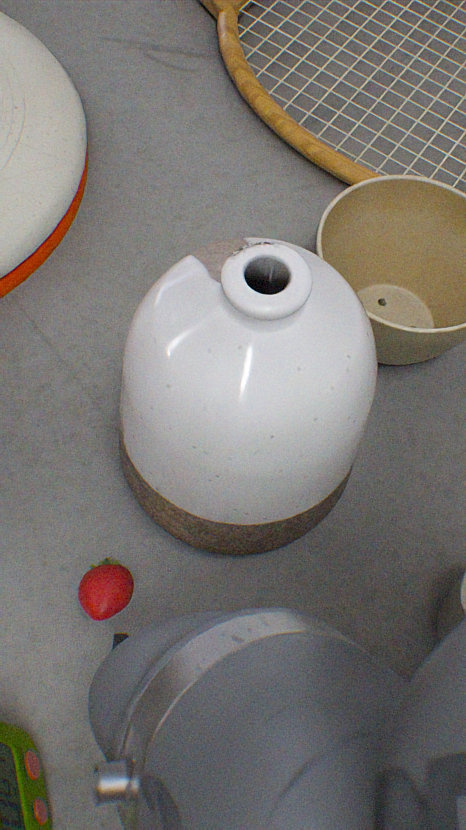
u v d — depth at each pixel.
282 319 0.376
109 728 0.279
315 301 0.393
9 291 0.545
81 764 0.418
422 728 0.144
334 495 0.451
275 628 0.264
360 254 0.562
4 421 0.502
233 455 0.387
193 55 0.671
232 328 0.379
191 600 0.463
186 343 0.383
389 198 0.546
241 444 0.383
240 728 0.217
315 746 0.198
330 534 0.491
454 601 0.445
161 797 0.228
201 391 0.378
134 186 0.599
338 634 0.272
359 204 0.540
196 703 0.240
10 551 0.465
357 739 0.198
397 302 0.571
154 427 0.397
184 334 0.385
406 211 0.553
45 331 0.534
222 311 0.382
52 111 0.573
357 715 0.206
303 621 0.274
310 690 0.219
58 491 0.485
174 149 0.621
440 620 0.465
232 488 0.402
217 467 0.392
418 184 0.540
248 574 0.474
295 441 0.387
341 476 0.438
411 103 0.673
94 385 0.520
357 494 0.505
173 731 0.239
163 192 0.600
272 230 0.595
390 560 0.488
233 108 0.648
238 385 0.377
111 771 0.250
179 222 0.589
